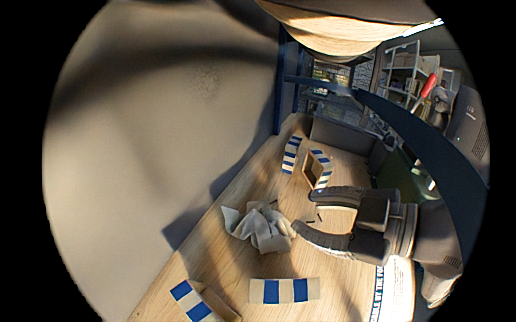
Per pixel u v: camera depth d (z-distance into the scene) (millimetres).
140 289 95
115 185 86
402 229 74
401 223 78
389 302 89
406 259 152
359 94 338
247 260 210
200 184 245
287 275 188
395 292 101
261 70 328
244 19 176
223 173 316
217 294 150
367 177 399
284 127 670
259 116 416
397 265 151
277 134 586
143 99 98
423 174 174
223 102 239
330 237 143
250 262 207
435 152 55
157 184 149
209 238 237
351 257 121
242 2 141
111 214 78
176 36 94
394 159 273
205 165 246
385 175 307
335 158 479
